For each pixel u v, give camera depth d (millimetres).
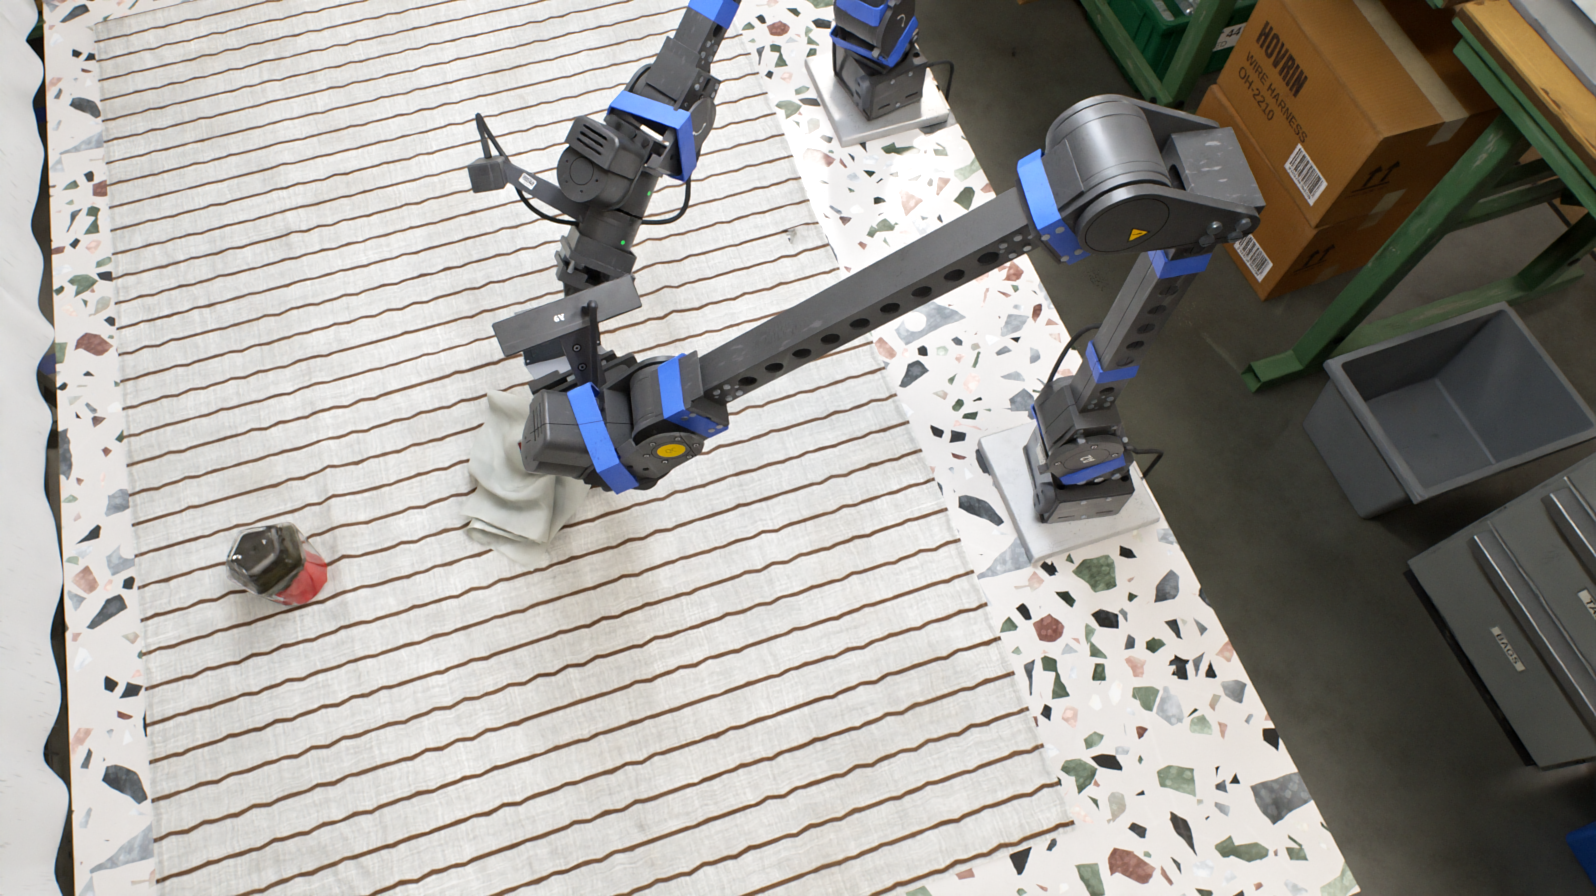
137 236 1303
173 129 1378
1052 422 994
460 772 1030
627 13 1484
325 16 1472
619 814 1015
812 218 1331
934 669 1082
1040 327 1267
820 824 1014
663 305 1266
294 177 1346
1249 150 2064
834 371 1234
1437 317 2117
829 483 1171
